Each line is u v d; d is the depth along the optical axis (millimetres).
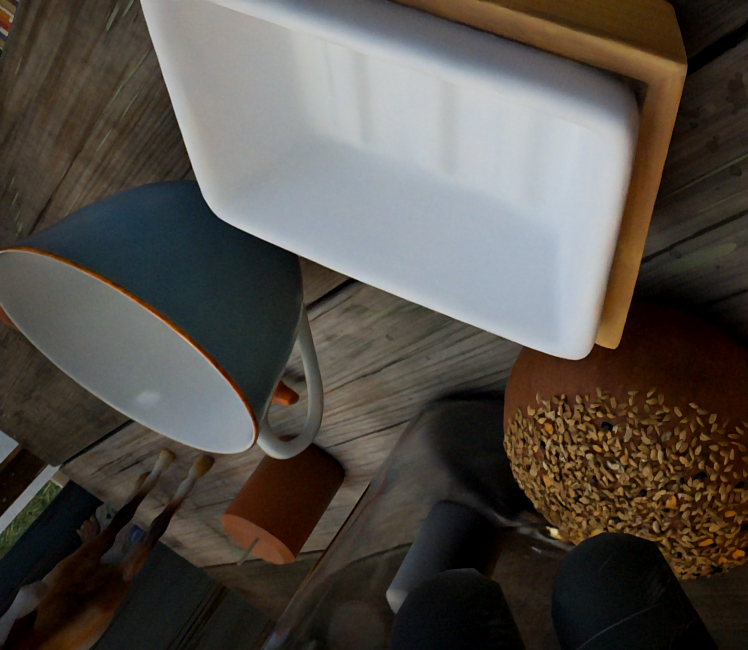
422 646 88
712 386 227
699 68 202
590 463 225
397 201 226
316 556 591
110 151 334
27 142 357
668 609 84
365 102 217
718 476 221
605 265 181
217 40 197
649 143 171
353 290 332
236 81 207
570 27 161
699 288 252
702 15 191
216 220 269
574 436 228
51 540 1703
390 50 162
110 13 276
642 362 229
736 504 223
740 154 213
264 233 226
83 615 480
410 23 169
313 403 305
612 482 225
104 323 308
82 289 302
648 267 254
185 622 836
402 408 383
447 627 89
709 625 408
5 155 373
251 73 209
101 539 521
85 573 495
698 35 194
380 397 385
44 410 618
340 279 329
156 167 328
